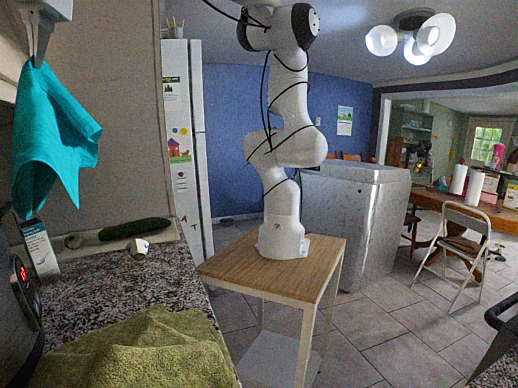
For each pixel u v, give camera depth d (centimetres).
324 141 63.0
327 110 338.3
